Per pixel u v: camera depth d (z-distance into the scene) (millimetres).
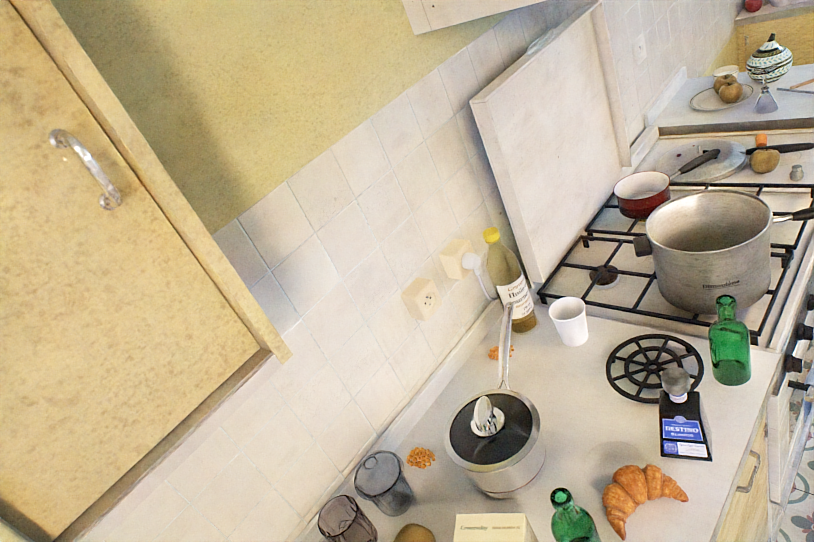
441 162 1156
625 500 829
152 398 533
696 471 861
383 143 1035
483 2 909
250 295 568
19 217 437
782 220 1031
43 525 478
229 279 549
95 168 437
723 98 1727
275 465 955
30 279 448
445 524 963
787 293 1103
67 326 472
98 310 488
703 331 1112
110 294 493
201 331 560
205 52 776
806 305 1147
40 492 473
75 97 454
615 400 1030
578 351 1166
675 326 1152
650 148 1778
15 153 430
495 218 1316
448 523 962
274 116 866
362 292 1046
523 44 1306
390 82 1027
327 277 983
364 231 1030
